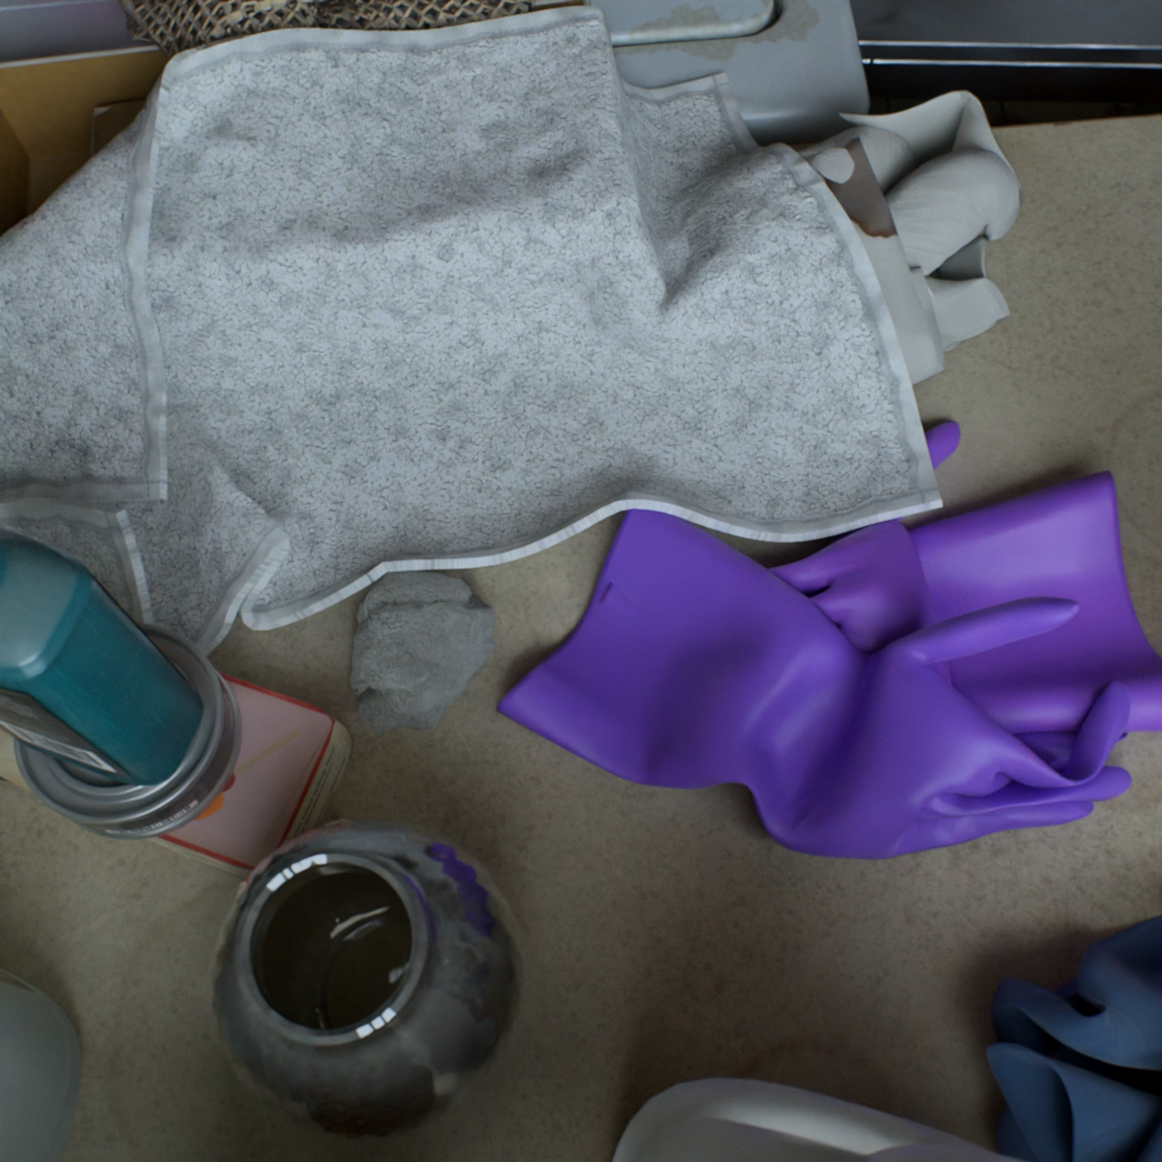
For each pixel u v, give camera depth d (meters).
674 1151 0.257
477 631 0.511
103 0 0.681
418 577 0.520
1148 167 0.617
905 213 0.544
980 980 0.474
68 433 0.557
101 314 0.536
